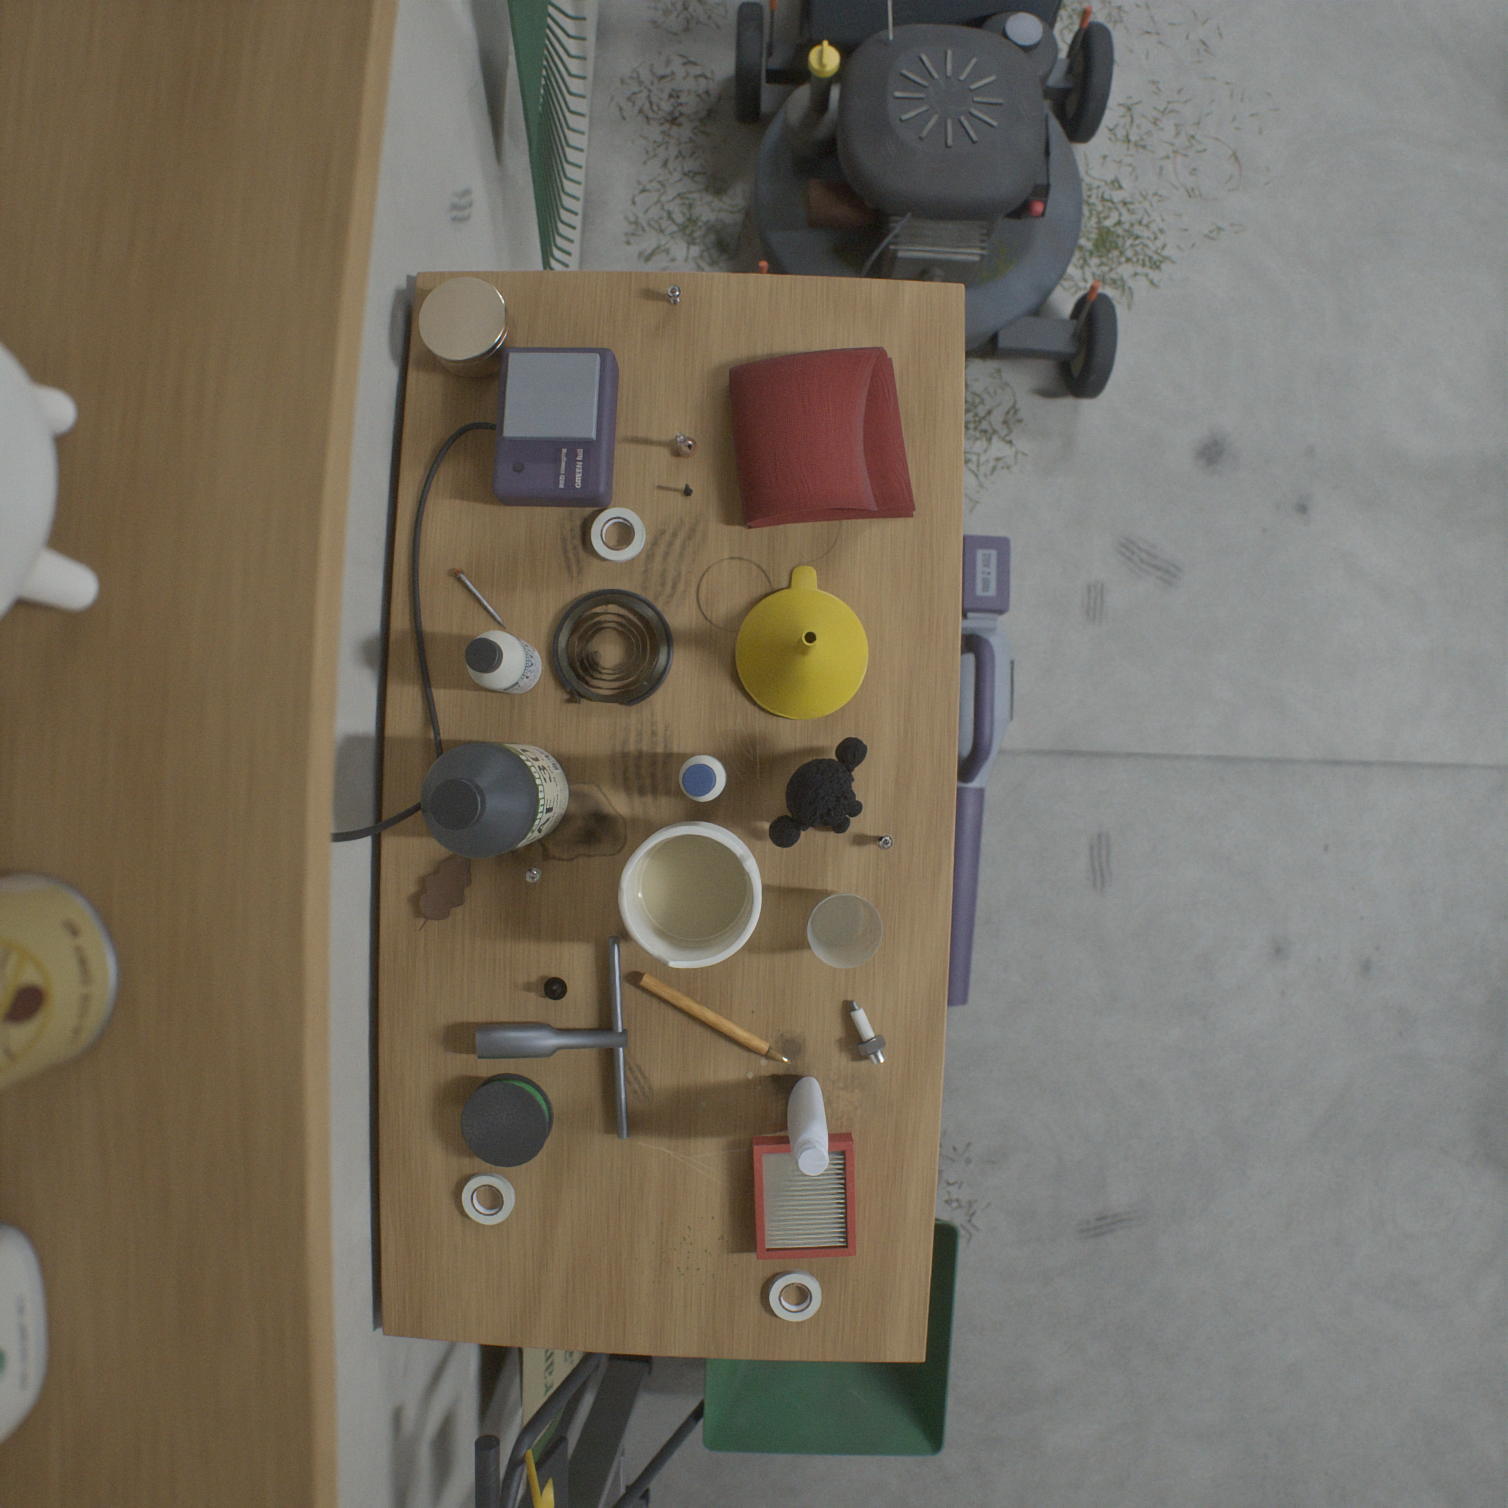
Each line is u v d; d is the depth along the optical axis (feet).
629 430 2.895
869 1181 2.855
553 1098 2.860
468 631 2.884
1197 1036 5.637
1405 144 5.739
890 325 2.901
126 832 1.007
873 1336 2.846
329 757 1.049
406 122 2.811
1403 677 5.676
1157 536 5.690
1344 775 5.665
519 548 2.889
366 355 2.675
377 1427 2.892
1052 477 5.696
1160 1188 5.620
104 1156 1.000
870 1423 4.400
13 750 1.008
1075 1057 5.635
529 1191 2.854
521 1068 2.861
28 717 1.009
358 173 1.022
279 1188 1.000
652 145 5.733
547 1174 2.855
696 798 2.678
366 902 2.873
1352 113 5.742
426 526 2.890
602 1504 4.364
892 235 4.576
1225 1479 5.584
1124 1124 5.627
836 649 2.725
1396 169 5.735
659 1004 2.865
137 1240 0.998
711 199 5.727
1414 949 5.646
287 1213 0.999
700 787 2.495
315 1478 0.994
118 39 1.023
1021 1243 5.614
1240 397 5.706
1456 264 5.724
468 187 3.478
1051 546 5.689
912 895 2.871
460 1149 2.856
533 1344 2.845
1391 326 5.716
